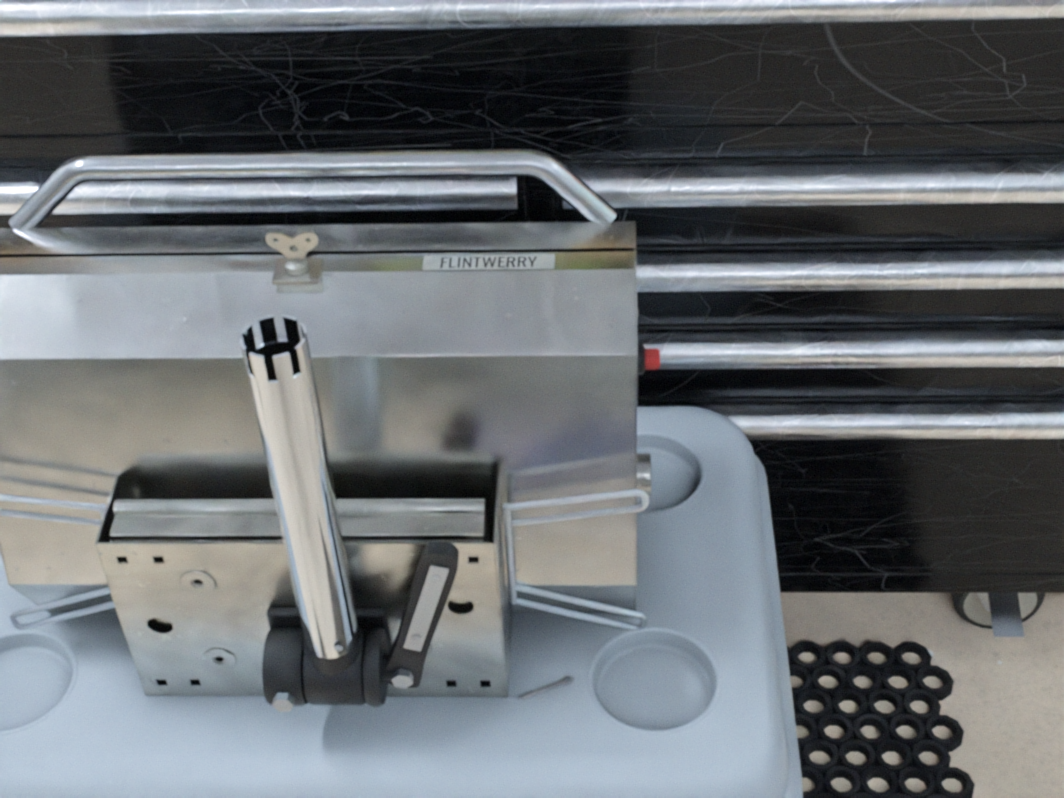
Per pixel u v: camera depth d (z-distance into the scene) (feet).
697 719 3.748
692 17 3.846
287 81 4.115
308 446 3.061
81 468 3.632
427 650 3.519
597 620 3.797
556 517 3.559
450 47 4.031
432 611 3.420
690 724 3.739
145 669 3.789
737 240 4.415
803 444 4.943
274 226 3.667
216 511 3.520
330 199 4.252
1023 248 4.388
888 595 5.978
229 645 3.715
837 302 4.553
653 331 4.636
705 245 4.442
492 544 3.443
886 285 4.386
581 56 4.036
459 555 3.472
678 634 3.943
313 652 3.492
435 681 3.783
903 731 5.523
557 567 3.710
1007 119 4.120
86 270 3.569
